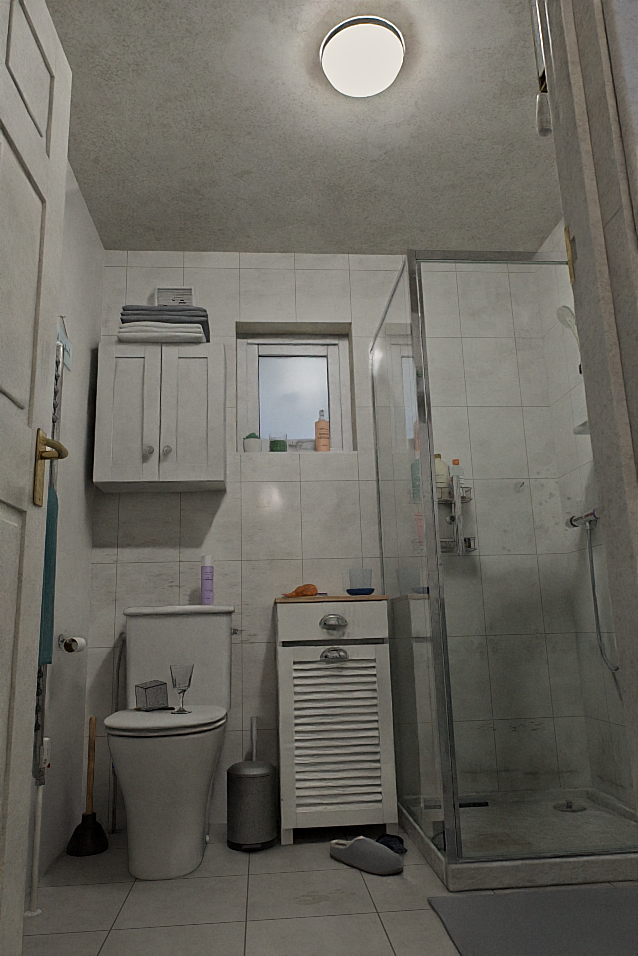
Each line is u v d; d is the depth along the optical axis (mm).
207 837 2180
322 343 3129
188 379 2707
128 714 2114
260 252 3067
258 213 2782
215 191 2636
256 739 2533
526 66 2090
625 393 563
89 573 2674
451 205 2768
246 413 3023
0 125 1181
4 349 1170
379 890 1841
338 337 3140
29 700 1245
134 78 2091
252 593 2733
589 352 623
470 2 1870
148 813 1987
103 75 2076
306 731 2340
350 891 1841
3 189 1179
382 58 1958
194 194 2650
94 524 2744
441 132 2358
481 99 2216
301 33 1951
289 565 2770
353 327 3026
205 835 2190
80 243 2596
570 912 1647
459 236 2989
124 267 3001
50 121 1434
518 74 2120
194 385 2704
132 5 1849
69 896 1866
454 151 2454
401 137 2376
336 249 3062
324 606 2426
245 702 2639
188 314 2719
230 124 2292
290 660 2376
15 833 1169
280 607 2413
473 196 2714
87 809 2285
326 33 1954
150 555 2734
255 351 3112
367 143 2401
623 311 564
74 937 1609
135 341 2715
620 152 575
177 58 2023
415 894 1806
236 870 2031
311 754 2316
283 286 3042
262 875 1982
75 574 2471
